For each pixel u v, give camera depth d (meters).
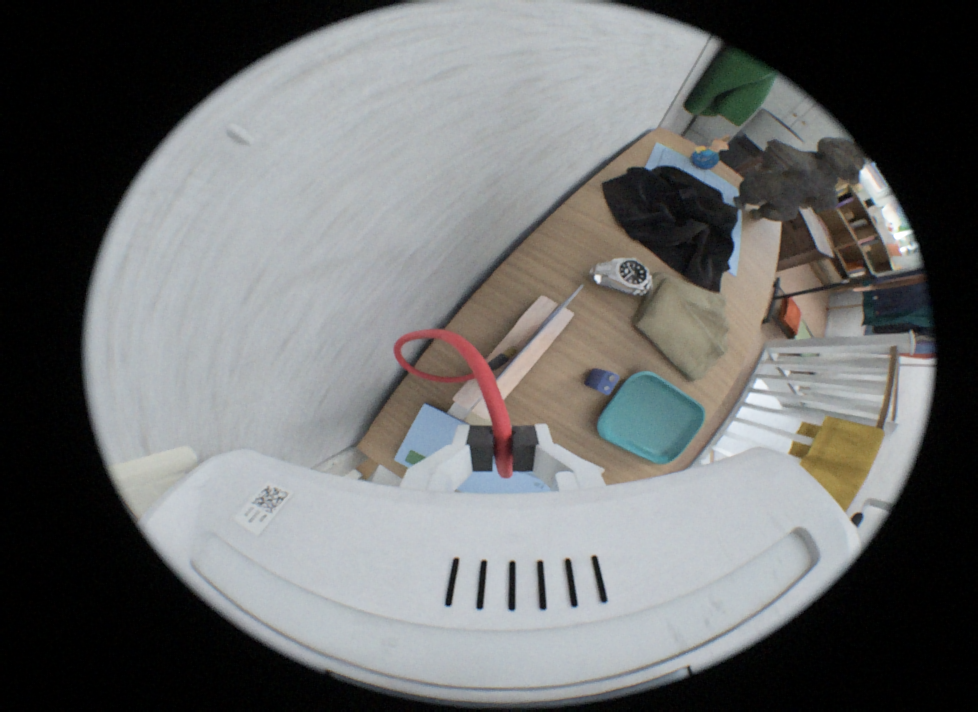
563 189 0.278
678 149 0.277
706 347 0.258
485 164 0.124
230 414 0.076
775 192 0.166
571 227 0.282
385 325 0.191
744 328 0.273
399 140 0.065
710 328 0.259
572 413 0.280
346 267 0.108
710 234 0.261
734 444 1.505
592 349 0.280
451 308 0.303
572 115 0.123
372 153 0.062
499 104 0.075
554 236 0.283
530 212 0.262
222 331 0.057
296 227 0.064
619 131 0.217
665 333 0.257
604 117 0.154
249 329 0.072
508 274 0.284
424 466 0.066
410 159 0.080
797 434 0.532
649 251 0.279
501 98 0.070
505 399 0.282
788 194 0.148
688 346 0.259
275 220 0.052
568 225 0.283
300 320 0.102
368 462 1.099
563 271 0.282
